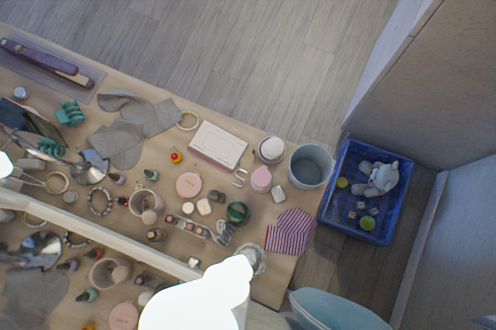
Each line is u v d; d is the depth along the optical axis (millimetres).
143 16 2058
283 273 1017
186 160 1093
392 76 1217
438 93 1209
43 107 1138
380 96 1364
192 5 2067
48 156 826
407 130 1534
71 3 2080
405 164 1711
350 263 1751
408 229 1780
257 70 1977
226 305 222
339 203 1800
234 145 1088
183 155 1096
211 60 1995
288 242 1032
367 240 1744
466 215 1449
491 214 1302
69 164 860
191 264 804
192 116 1123
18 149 1111
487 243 1258
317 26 2023
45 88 1151
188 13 2058
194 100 1947
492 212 1302
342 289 1727
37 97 1145
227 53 2002
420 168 1842
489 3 838
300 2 2057
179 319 199
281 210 1054
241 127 1112
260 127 1907
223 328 206
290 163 1006
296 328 905
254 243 1036
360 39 2000
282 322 896
